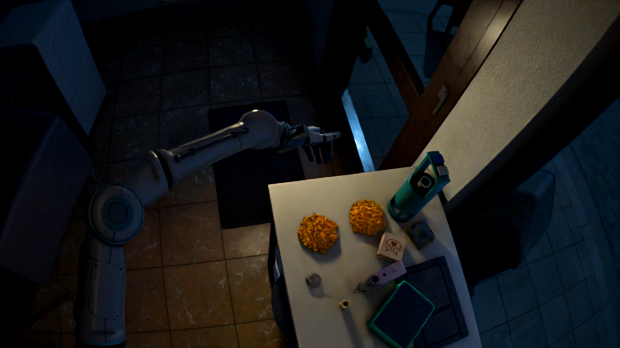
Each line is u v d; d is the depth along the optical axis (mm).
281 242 908
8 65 1461
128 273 1644
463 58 847
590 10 410
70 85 1608
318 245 901
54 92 1726
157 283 1647
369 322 801
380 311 796
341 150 2041
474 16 757
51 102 1691
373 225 941
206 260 1740
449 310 855
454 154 968
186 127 2082
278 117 2184
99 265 449
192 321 1588
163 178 539
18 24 1240
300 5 2507
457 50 865
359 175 1025
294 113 2219
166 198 1862
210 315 1615
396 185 1025
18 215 1024
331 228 931
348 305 822
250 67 2361
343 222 953
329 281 876
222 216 1855
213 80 2274
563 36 498
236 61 2375
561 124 639
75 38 1537
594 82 517
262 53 2438
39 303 1463
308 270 883
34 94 1705
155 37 2426
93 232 459
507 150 770
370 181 1021
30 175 1077
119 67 2255
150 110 2111
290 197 968
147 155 538
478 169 864
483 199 980
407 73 1170
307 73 2392
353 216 957
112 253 467
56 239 1320
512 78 678
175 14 2432
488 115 790
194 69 2303
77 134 1928
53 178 1239
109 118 2049
